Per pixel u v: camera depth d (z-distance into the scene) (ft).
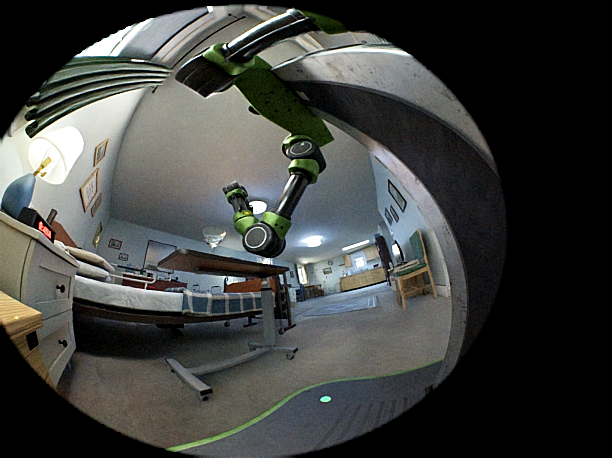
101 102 0.948
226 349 2.966
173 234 11.593
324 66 0.210
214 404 0.658
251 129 4.138
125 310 1.922
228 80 0.565
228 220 10.026
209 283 11.951
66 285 0.930
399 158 0.378
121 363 1.130
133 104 2.141
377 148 0.534
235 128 4.076
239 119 3.731
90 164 2.371
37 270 0.347
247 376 1.498
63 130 0.452
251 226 1.415
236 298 3.733
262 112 1.175
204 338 3.952
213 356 2.436
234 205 1.833
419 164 0.253
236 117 3.649
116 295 1.881
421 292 2.879
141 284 7.007
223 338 4.055
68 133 0.541
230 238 12.909
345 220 10.720
